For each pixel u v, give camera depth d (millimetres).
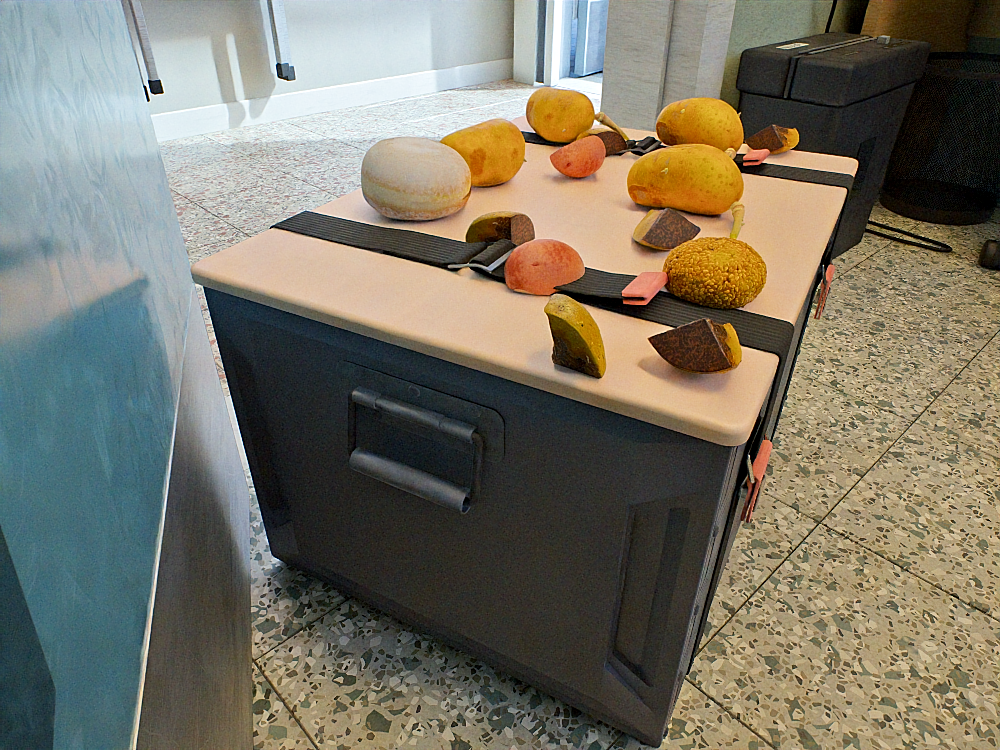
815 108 1035
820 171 680
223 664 449
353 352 452
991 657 589
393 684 567
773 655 590
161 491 369
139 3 1675
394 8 2255
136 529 313
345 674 574
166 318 459
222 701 427
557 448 405
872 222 1407
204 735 369
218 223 1415
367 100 2313
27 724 186
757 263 439
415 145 565
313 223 562
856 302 1132
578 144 636
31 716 188
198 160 1779
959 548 690
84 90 351
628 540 422
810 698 558
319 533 588
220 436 599
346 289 466
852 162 712
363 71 2269
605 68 1156
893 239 1346
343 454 514
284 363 495
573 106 726
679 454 369
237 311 494
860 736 532
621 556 429
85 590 241
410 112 2222
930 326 1066
